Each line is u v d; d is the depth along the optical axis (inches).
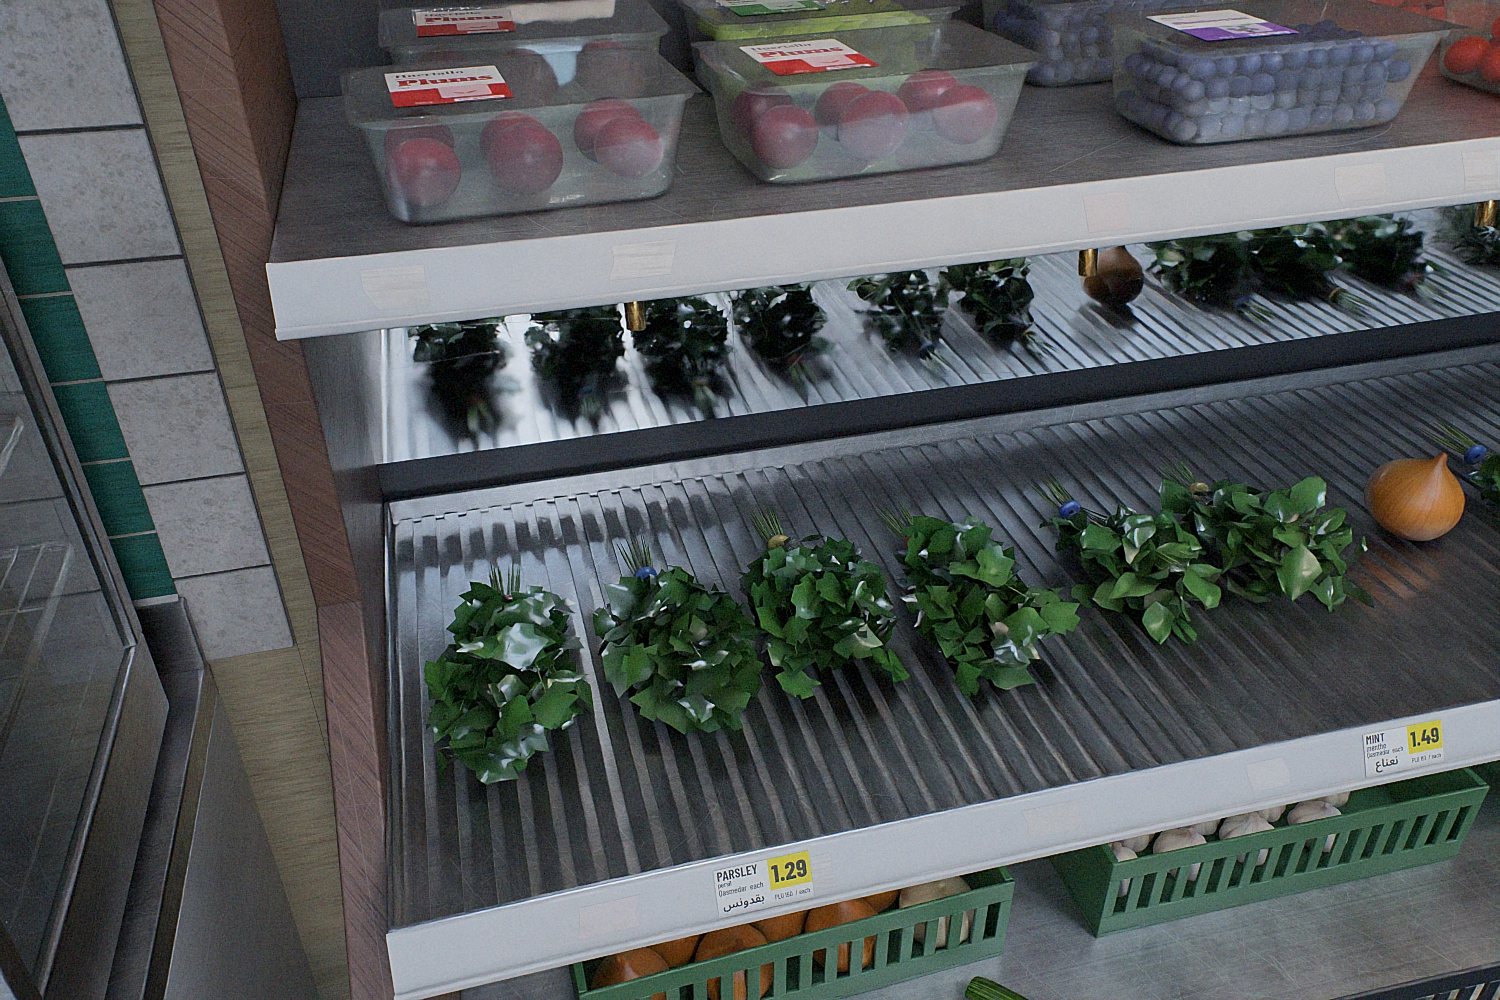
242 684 45.80
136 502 40.40
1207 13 30.64
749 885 28.17
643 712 32.35
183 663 43.89
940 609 34.16
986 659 34.43
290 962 51.30
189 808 39.60
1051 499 41.60
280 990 48.80
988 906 44.22
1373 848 46.38
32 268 35.65
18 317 33.30
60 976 29.69
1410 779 49.46
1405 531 39.25
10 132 33.63
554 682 31.85
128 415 38.76
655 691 32.66
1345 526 37.63
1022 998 41.84
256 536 42.24
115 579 38.01
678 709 32.47
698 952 42.42
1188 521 37.99
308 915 53.29
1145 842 47.60
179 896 37.25
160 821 38.16
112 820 34.67
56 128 33.91
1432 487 38.69
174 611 42.64
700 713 32.24
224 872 42.79
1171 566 36.27
